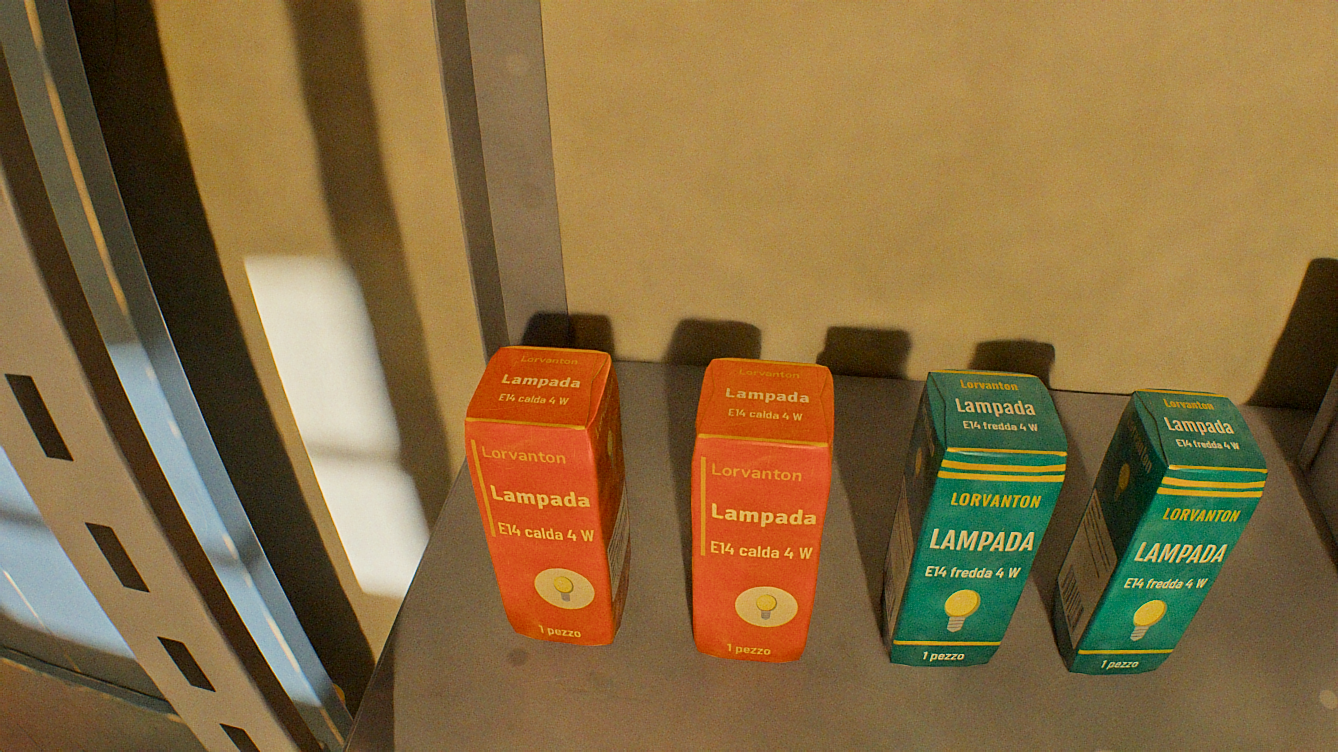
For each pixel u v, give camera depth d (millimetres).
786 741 296
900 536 307
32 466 140
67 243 327
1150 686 304
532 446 266
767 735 298
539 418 265
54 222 148
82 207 314
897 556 310
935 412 266
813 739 297
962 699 307
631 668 322
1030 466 251
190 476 414
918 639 307
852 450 418
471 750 293
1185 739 283
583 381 279
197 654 173
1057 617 327
